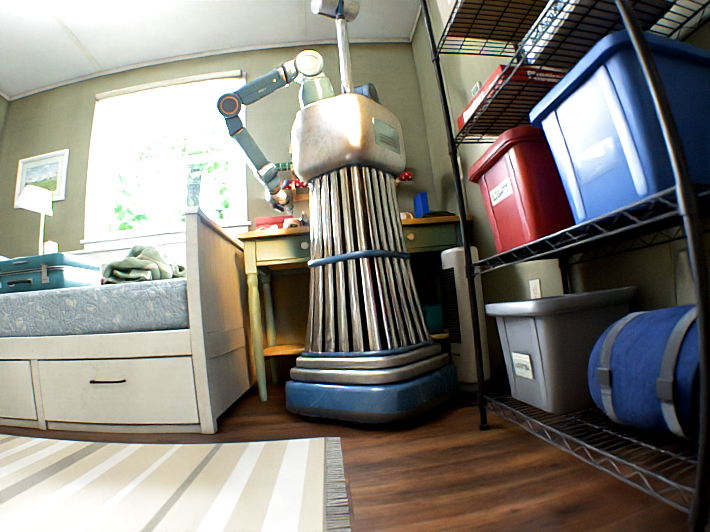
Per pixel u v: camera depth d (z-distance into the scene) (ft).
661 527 1.341
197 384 4.062
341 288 4.438
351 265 4.397
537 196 2.648
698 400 1.358
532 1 3.054
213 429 4.017
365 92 5.527
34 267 4.416
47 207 5.049
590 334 2.535
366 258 4.352
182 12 6.687
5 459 2.598
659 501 1.562
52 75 7.391
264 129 8.008
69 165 7.539
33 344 3.916
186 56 8.039
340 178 4.586
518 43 4.052
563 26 1.996
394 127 4.947
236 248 6.513
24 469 2.459
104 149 7.835
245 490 2.488
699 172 1.478
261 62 8.197
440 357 4.538
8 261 4.405
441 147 7.431
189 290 4.178
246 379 6.228
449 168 7.115
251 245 5.938
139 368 4.024
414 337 4.456
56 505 1.949
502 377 5.512
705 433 1.070
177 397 4.028
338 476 2.742
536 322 2.643
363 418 3.859
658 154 1.476
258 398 5.964
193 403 4.037
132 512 2.031
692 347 1.403
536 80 2.731
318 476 2.718
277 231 5.902
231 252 6.116
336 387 4.106
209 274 4.780
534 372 2.761
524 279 4.704
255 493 2.438
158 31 7.068
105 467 2.781
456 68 6.093
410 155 8.205
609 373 1.912
